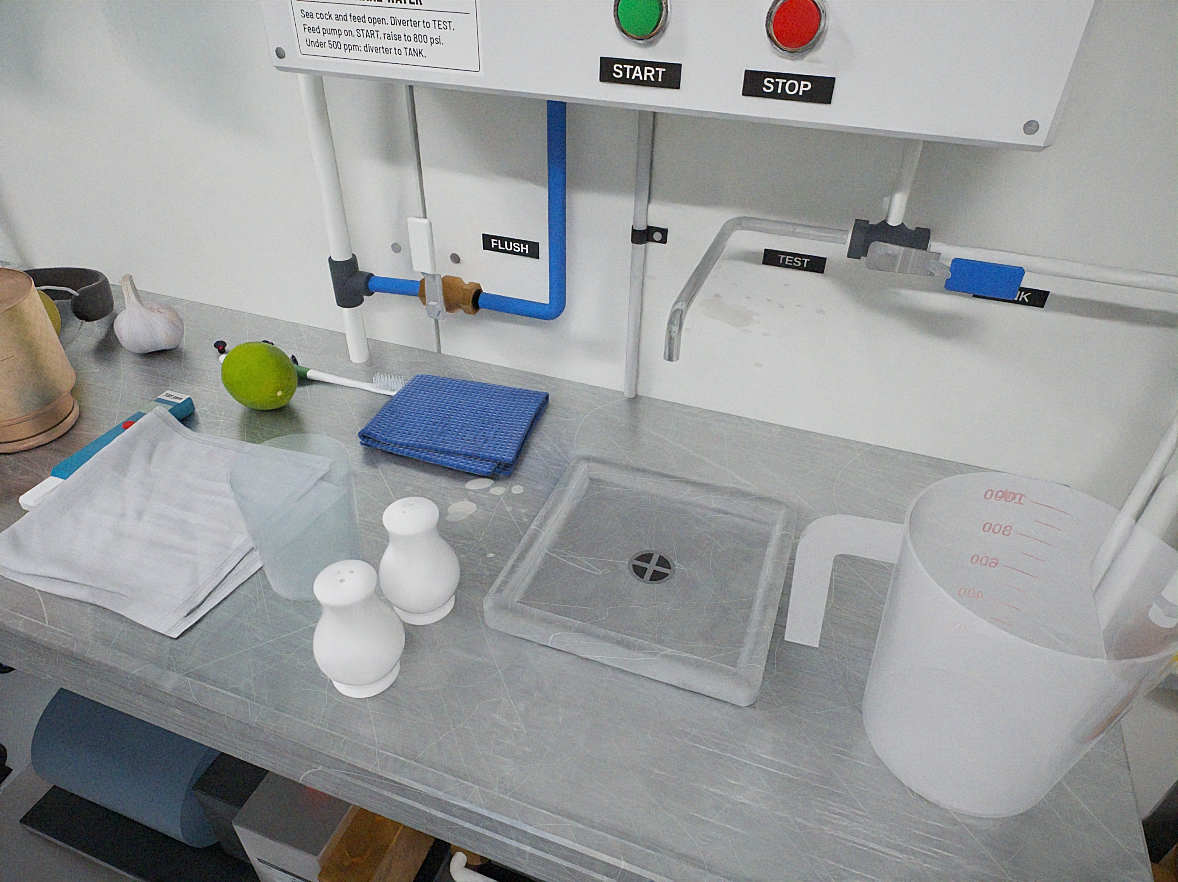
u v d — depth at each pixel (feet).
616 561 1.717
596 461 1.918
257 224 2.451
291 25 1.574
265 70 2.136
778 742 1.380
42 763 3.330
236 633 1.556
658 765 1.341
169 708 1.423
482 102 1.970
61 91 2.428
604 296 2.159
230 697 1.367
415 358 2.440
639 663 1.461
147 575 1.658
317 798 3.016
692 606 1.615
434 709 1.423
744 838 1.242
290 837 2.893
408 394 2.202
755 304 2.016
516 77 1.473
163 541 1.743
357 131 2.142
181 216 2.544
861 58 1.260
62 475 1.876
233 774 3.125
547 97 1.481
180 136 2.364
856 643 1.562
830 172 1.774
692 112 1.404
